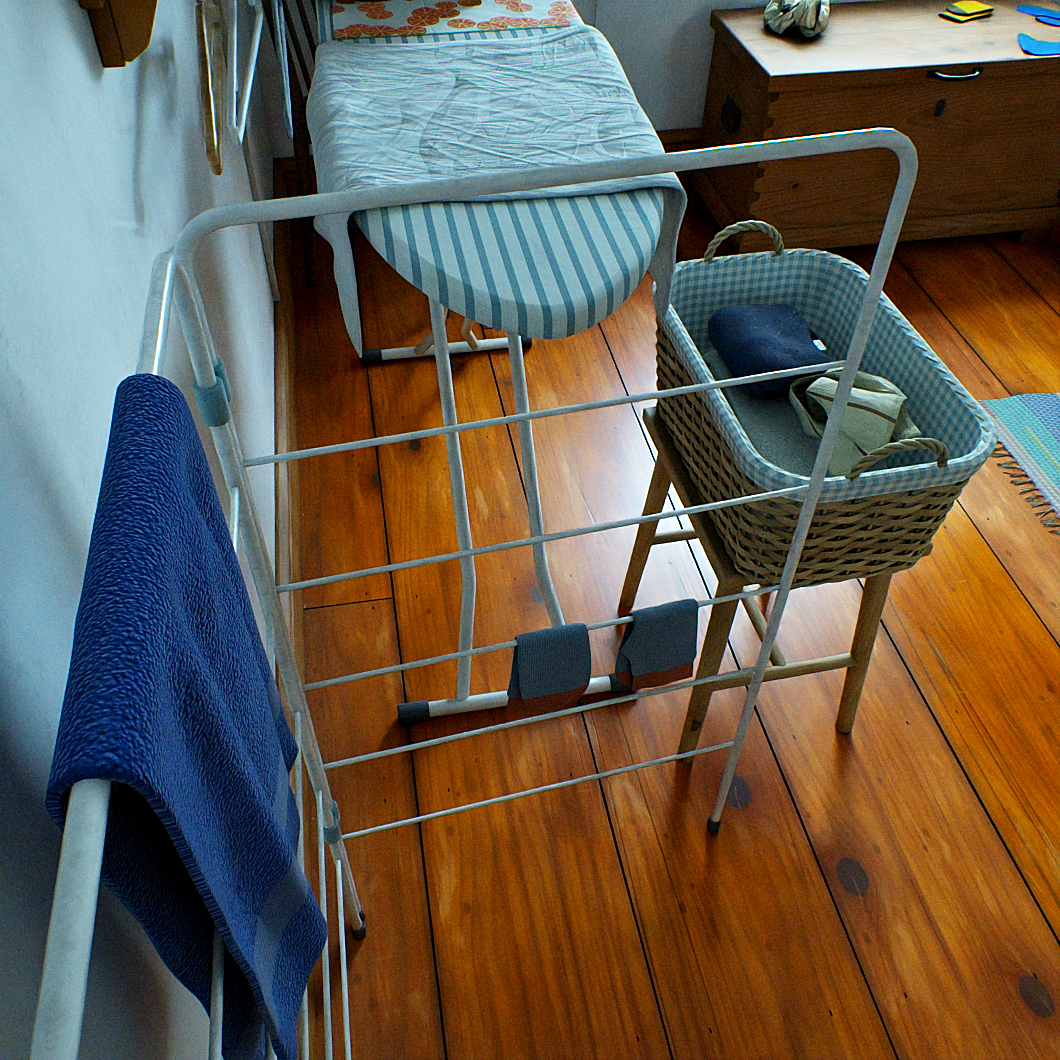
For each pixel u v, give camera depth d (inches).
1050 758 61.52
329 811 43.63
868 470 48.08
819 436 47.23
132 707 14.33
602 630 68.35
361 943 53.24
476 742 62.01
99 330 29.21
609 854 56.87
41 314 24.20
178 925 18.79
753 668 46.65
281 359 80.05
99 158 31.69
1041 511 76.74
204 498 21.08
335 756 61.25
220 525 22.05
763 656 45.80
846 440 46.71
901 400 46.19
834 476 46.01
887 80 89.02
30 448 22.32
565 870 56.18
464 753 61.45
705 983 51.91
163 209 41.23
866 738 62.44
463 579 62.91
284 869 22.36
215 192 57.42
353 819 58.30
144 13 32.72
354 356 90.44
